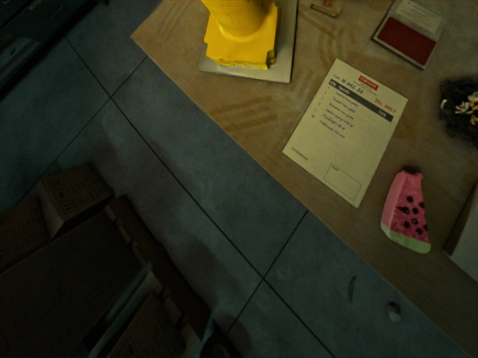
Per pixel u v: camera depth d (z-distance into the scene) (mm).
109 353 597
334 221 285
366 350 751
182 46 422
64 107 1321
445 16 368
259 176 1036
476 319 228
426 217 272
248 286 875
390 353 739
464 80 329
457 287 241
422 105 325
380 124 321
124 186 1096
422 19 372
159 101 1252
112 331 781
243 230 957
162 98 1256
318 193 301
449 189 280
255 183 1026
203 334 765
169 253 957
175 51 420
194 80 392
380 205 285
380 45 367
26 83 1432
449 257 244
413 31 357
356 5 405
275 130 342
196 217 1001
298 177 312
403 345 742
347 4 408
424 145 304
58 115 1305
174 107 1226
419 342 739
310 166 313
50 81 1410
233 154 1090
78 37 1519
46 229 808
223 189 1034
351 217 284
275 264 893
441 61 345
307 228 928
